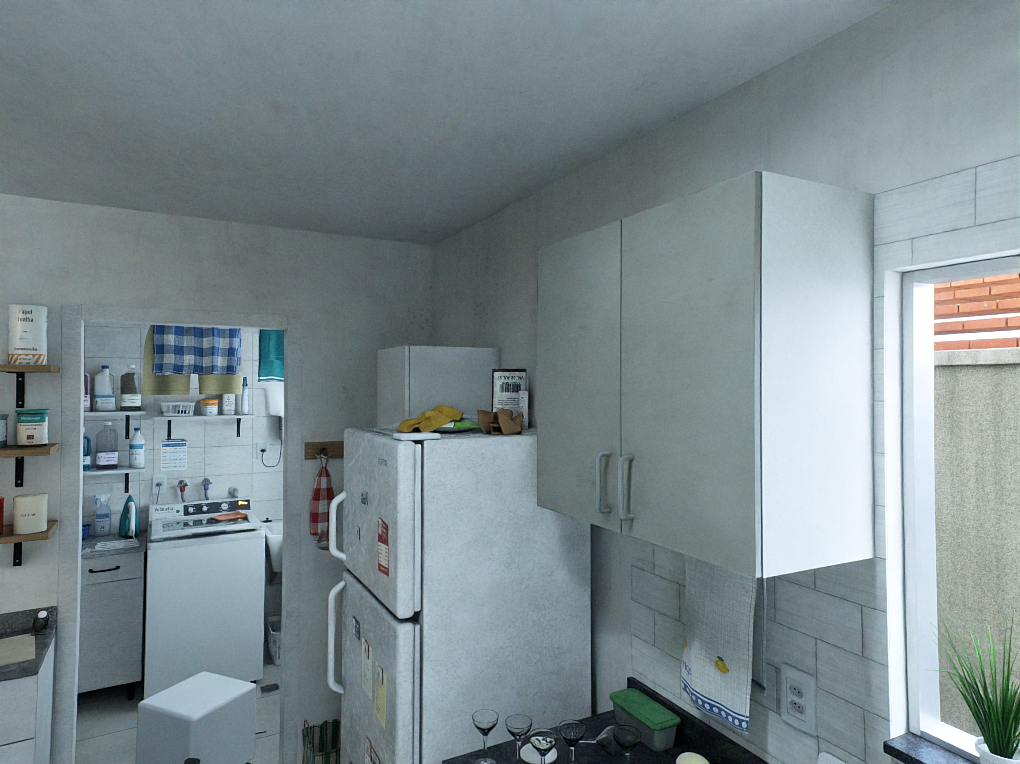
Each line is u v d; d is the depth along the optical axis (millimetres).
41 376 2552
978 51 1119
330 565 3067
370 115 1733
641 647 1859
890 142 1244
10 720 2176
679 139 1739
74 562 2589
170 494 4344
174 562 3754
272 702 3760
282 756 2968
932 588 1270
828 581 1344
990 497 2168
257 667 3963
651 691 1804
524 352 2471
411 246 3267
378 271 3185
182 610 3773
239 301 2885
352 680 2090
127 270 2687
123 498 4220
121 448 4215
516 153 2009
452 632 1775
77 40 1386
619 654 1955
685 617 1603
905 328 1263
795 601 1413
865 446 1247
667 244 1300
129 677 3769
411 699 1721
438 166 2129
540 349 1733
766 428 1120
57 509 2574
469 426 1968
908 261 1206
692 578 1578
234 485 4522
